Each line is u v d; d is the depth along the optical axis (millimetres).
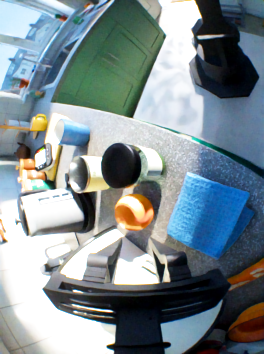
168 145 279
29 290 255
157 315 55
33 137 828
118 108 1194
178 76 336
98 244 297
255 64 183
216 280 72
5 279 227
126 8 545
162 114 377
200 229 222
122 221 252
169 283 81
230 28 95
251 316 80
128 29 725
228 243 190
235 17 457
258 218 169
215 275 78
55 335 140
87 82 841
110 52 803
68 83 741
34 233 272
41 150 548
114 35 702
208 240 210
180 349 85
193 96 319
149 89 397
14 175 840
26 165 634
